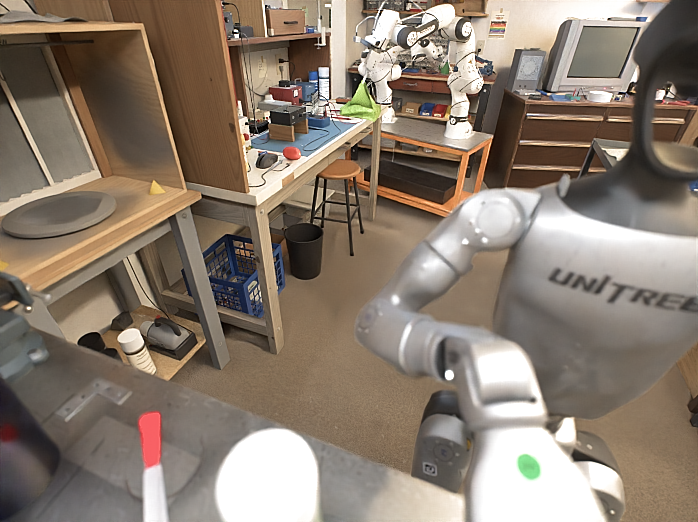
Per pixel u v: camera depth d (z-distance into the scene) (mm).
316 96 2012
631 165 348
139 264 1626
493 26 3133
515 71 2755
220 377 1517
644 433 1359
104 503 373
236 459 232
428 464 629
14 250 832
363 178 2978
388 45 3472
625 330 372
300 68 2345
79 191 1054
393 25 1816
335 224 2629
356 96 2003
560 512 222
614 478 553
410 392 1480
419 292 431
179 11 904
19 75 943
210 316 1391
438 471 625
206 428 442
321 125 1790
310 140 1625
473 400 271
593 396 449
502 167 2930
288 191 1461
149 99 992
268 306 1458
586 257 362
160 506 370
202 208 1294
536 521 220
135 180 1181
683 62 272
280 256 1891
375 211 2694
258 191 1162
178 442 427
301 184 1555
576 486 231
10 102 928
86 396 469
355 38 1819
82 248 867
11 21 763
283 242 2234
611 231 353
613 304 364
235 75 1739
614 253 352
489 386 269
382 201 2969
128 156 1140
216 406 467
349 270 2167
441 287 427
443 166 3688
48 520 360
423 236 2519
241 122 1375
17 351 501
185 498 379
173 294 1697
